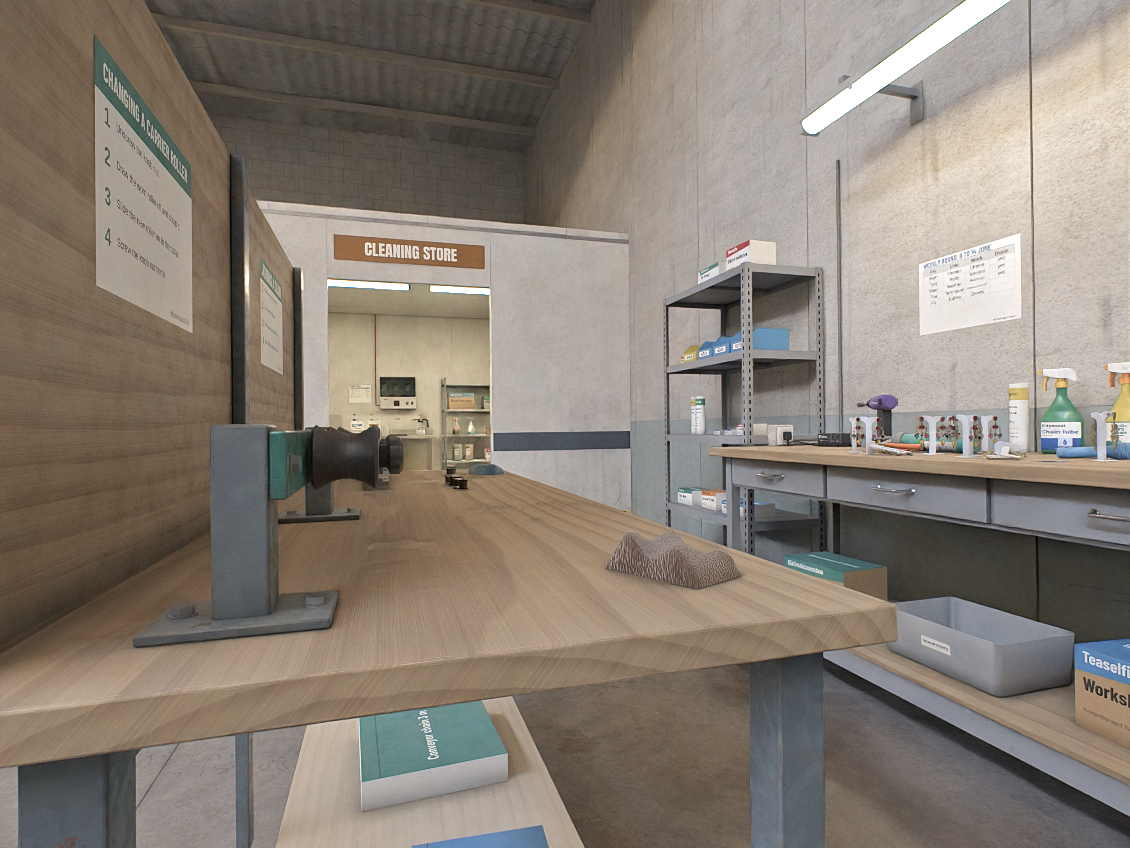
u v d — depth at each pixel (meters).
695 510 3.417
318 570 0.599
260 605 0.428
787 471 2.329
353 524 0.887
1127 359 1.821
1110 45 1.856
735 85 3.820
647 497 5.154
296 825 1.157
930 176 2.469
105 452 0.588
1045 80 2.039
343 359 8.719
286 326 1.699
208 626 0.407
